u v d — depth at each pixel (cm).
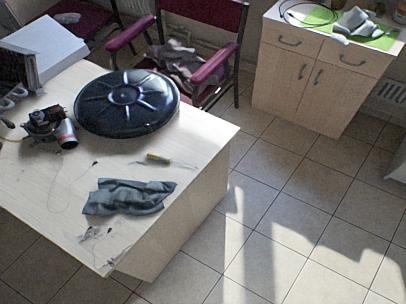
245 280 158.7
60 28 139.3
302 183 186.8
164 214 112.4
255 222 174.8
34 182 110.1
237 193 184.6
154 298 155.5
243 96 225.1
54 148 117.6
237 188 186.3
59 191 107.9
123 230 99.8
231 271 161.3
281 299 153.6
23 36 133.5
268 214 177.1
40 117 111.5
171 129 120.7
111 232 99.6
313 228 172.0
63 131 114.4
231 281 158.7
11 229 176.9
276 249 166.6
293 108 194.9
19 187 109.2
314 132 206.4
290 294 154.7
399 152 188.6
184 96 167.2
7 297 157.8
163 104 117.4
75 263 165.7
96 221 101.7
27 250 170.2
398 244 166.1
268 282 157.9
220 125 121.0
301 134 205.8
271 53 166.8
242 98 224.1
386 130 205.5
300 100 186.9
